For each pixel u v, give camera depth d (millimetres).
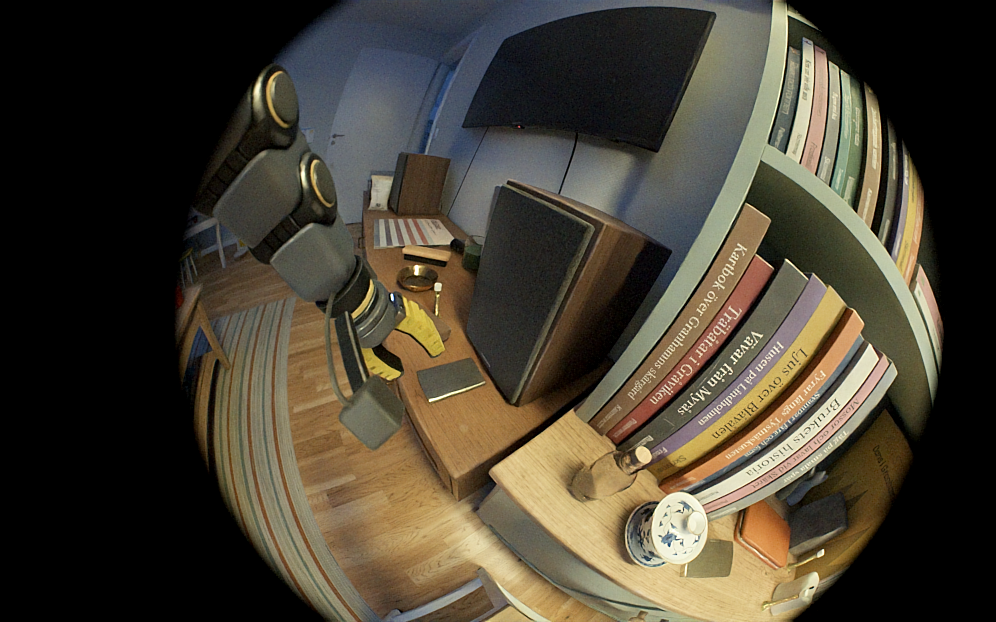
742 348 141
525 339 268
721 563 98
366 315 112
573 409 279
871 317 75
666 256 329
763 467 123
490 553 404
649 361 199
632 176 444
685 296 165
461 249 661
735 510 137
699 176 349
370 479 422
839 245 81
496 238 289
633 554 118
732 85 203
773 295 118
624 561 120
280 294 636
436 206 923
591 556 123
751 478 131
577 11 290
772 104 62
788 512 151
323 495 255
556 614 236
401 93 1088
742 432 147
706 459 170
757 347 132
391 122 1268
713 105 261
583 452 228
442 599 160
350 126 946
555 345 268
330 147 919
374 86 807
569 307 232
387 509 374
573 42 320
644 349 198
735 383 150
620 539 143
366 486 393
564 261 207
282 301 620
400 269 496
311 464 302
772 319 121
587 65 335
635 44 238
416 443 625
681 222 403
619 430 244
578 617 229
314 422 421
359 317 107
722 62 180
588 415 258
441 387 298
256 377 288
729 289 142
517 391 305
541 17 377
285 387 400
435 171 794
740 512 170
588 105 380
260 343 384
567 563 194
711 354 165
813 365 97
